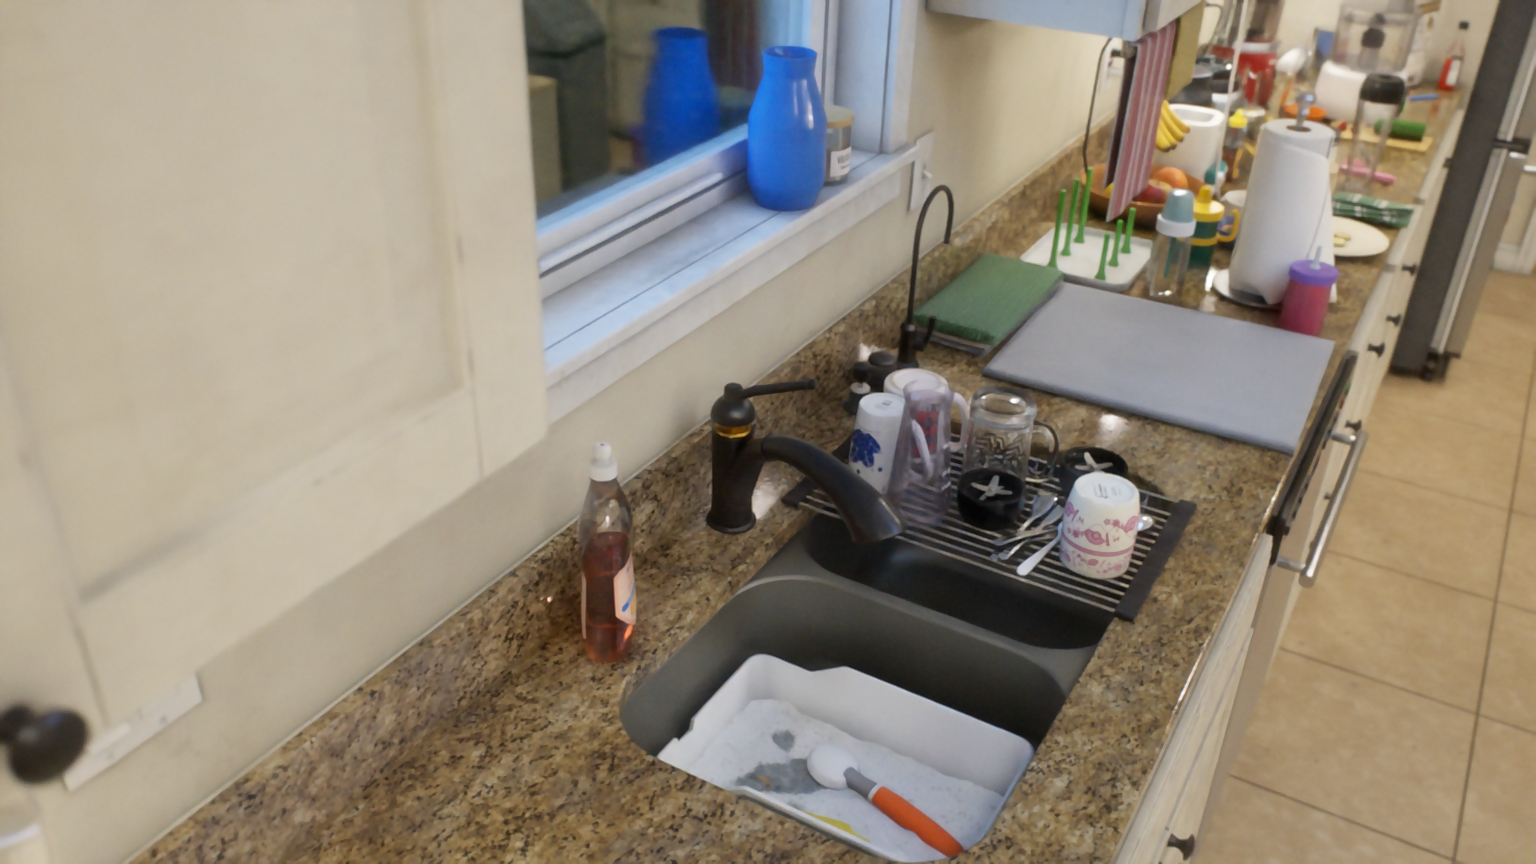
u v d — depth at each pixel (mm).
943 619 1519
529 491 1348
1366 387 2980
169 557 556
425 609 1251
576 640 1417
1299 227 2143
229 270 540
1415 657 2865
